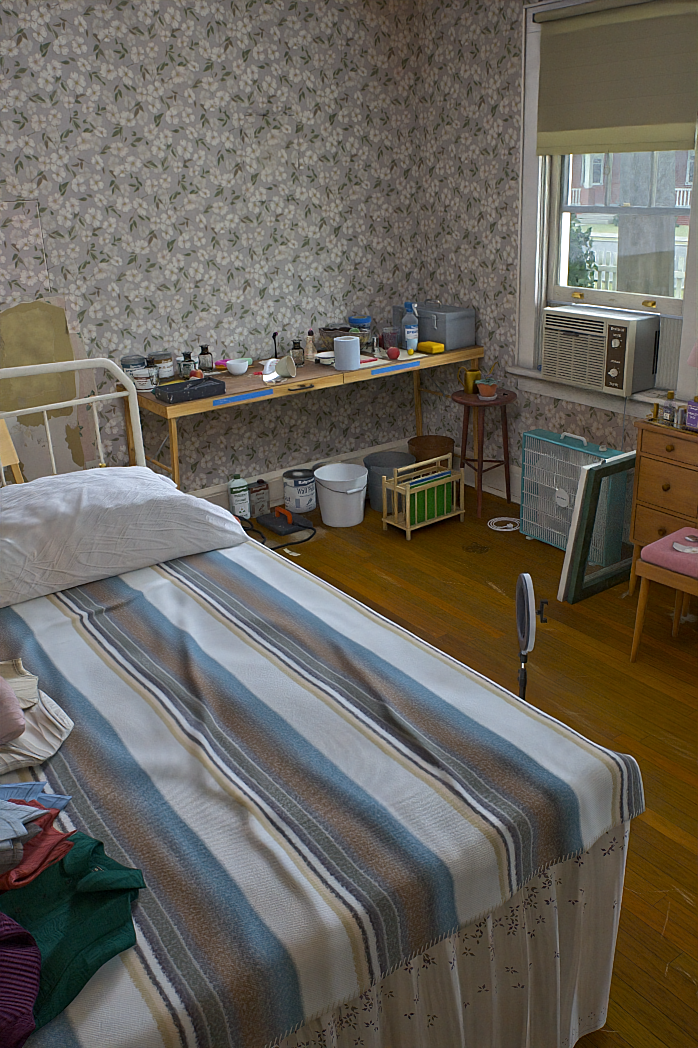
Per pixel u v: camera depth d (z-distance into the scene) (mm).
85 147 3737
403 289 4930
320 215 4494
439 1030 1486
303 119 4289
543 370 4162
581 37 3674
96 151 3768
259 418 4619
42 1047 1119
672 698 2943
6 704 1738
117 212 3894
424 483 4272
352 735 1726
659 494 3396
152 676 1957
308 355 4423
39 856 1396
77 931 1241
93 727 1781
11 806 1501
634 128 3575
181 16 3813
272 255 4399
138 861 1424
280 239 4400
